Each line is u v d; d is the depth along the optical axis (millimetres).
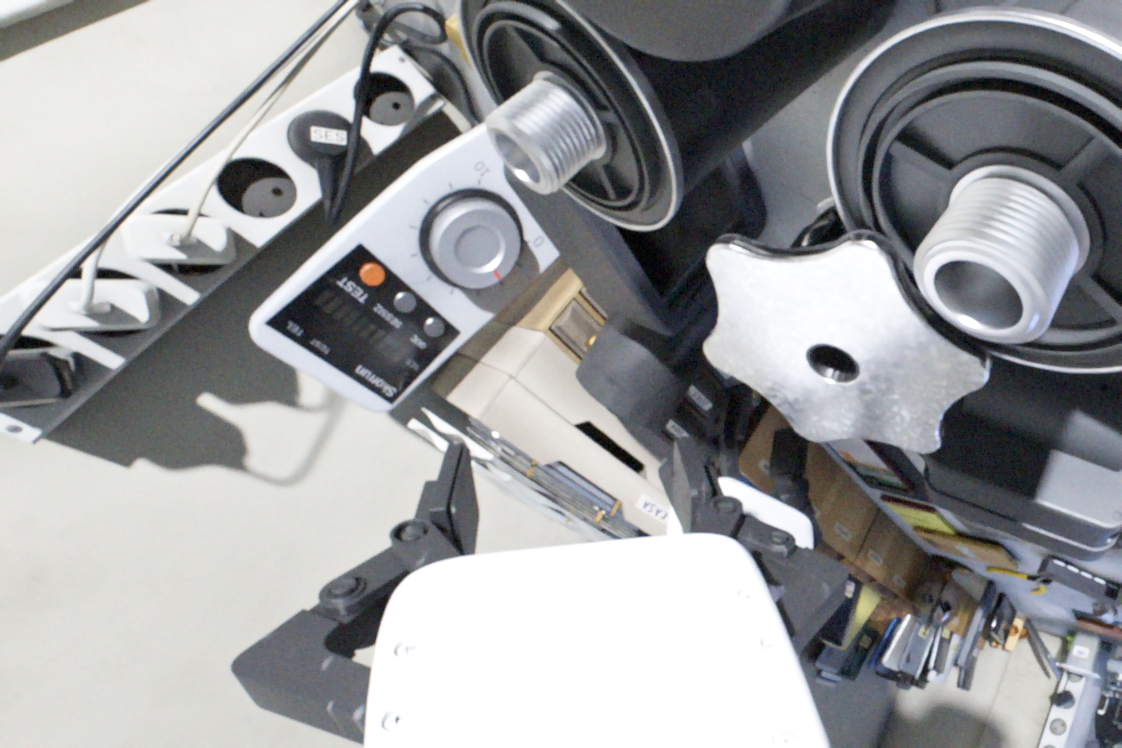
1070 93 66
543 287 317
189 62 115
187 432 144
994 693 1191
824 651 838
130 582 120
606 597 100
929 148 85
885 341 117
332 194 179
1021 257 78
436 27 194
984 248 77
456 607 76
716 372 448
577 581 100
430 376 291
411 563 82
